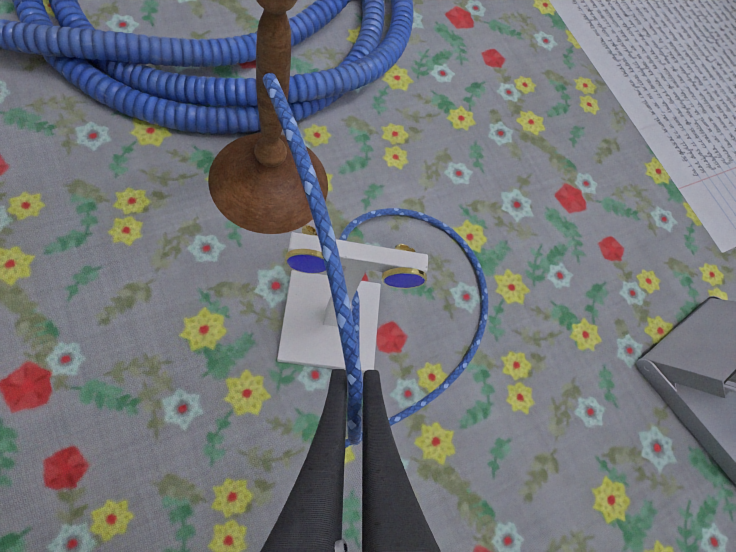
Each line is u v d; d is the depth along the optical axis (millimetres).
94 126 251
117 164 246
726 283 295
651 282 284
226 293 233
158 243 236
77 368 209
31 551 184
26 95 250
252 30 294
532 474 231
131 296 224
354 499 212
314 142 274
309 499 86
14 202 229
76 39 236
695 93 352
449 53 319
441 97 304
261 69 183
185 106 250
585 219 291
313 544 79
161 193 245
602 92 334
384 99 294
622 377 258
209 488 203
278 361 225
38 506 189
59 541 186
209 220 245
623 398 254
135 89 255
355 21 313
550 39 343
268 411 218
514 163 296
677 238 300
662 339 266
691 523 237
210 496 202
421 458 224
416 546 79
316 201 104
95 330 216
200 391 215
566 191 296
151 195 244
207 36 285
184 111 249
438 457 225
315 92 257
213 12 293
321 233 103
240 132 261
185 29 284
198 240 240
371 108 290
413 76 305
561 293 270
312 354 226
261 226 246
